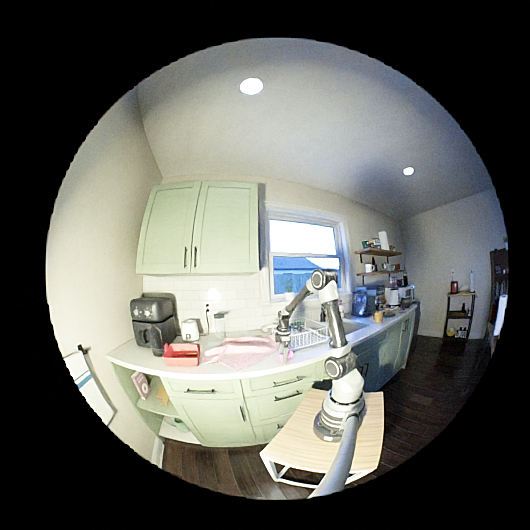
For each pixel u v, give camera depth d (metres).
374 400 0.330
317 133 0.775
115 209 0.442
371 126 0.560
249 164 1.152
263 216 1.306
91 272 0.283
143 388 0.419
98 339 0.244
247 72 0.210
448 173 0.517
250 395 0.530
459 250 0.993
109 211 0.386
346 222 1.652
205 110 0.458
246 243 0.915
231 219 0.897
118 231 0.523
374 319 1.002
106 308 0.388
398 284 1.647
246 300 1.178
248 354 0.694
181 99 0.274
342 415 0.222
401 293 1.415
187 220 0.792
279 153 1.031
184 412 0.387
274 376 0.584
